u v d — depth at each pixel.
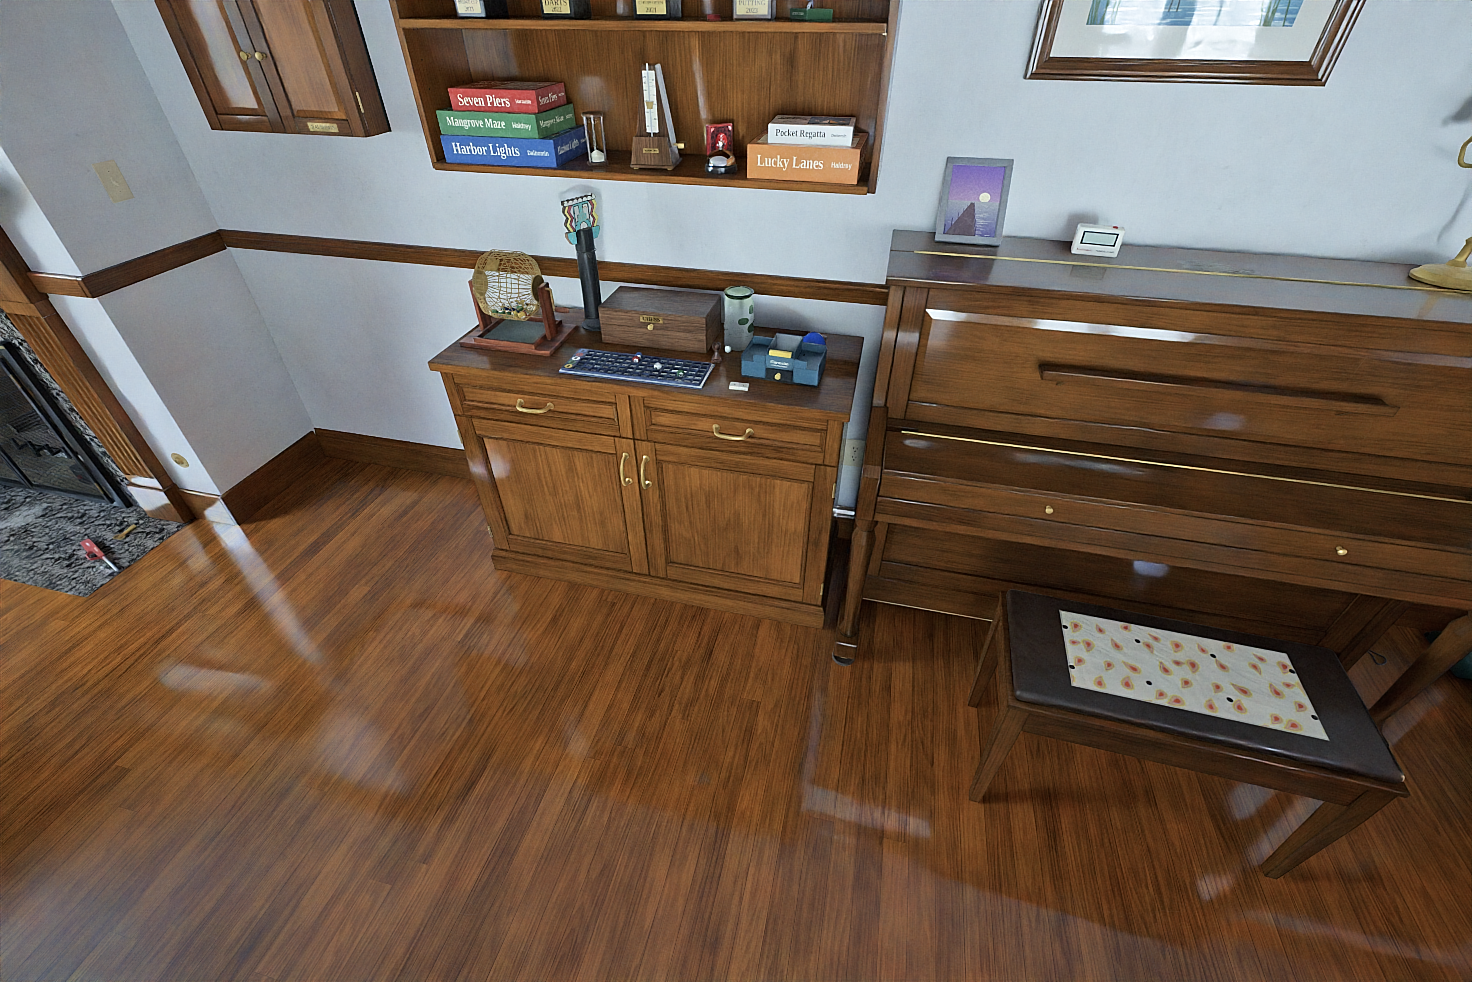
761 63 1.639
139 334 2.149
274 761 1.797
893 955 1.435
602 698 1.956
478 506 2.682
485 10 1.546
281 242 2.312
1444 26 1.326
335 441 2.888
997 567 1.983
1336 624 1.817
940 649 2.100
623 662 2.060
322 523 2.597
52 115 1.851
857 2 1.520
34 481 2.689
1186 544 1.482
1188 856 1.598
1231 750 1.330
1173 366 1.485
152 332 2.187
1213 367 1.466
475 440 2.034
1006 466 1.565
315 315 2.498
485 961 1.427
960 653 2.087
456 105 1.656
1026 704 1.416
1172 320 1.425
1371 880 1.555
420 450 2.798
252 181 2.206
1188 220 1.635
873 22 1.329
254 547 2.486
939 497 1.568
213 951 1.442
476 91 1.626
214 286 2.368
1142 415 1.572
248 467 2.603
